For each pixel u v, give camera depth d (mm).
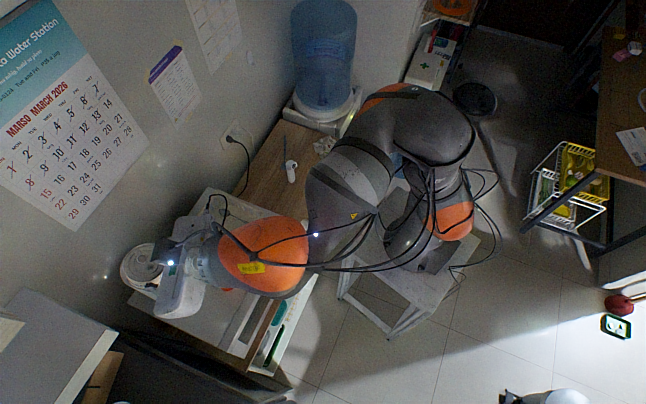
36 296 747
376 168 604
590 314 2090
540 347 1997
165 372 845
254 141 1583
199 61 1034
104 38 728
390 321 2056
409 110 635
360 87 1729
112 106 803
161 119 972
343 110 1619
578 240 2323
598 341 2016
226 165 1418
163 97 948
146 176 998
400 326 1623
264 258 531
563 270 2221
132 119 871
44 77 642
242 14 1151
